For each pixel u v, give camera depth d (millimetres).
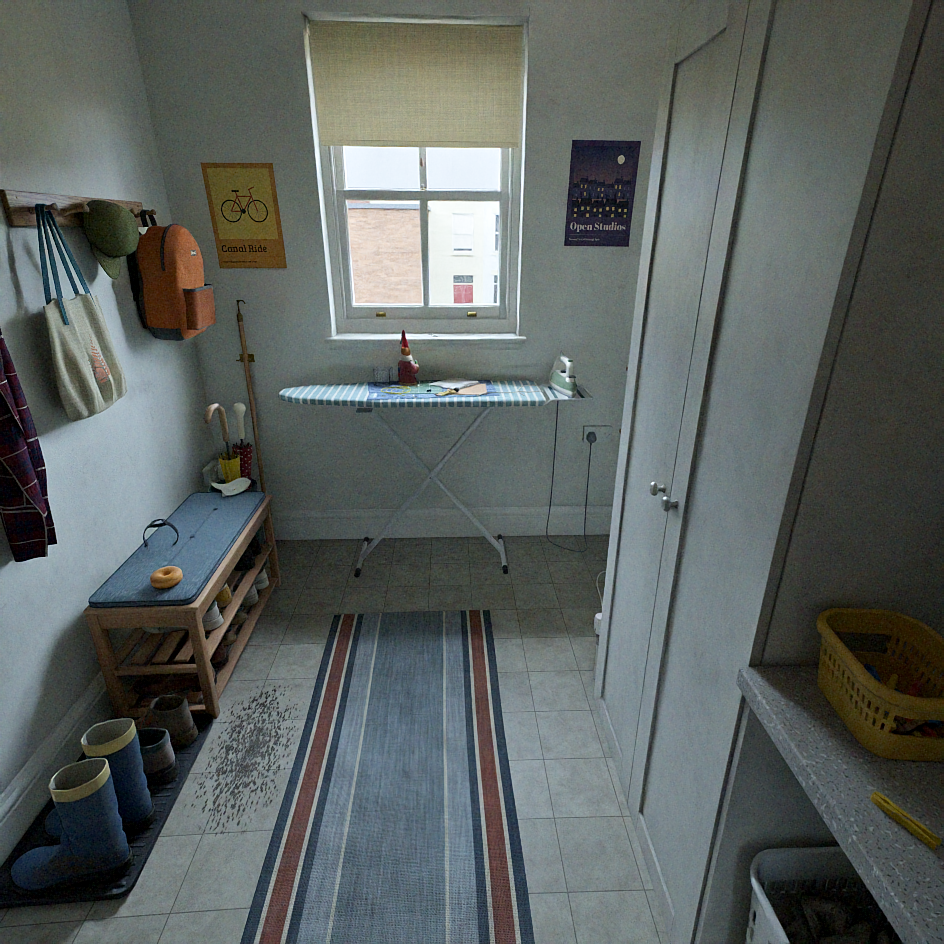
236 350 2836
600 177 2608
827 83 814
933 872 703
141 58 2387
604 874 1581
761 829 1146
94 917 1498
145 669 1975
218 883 1563
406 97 2500
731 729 1086
